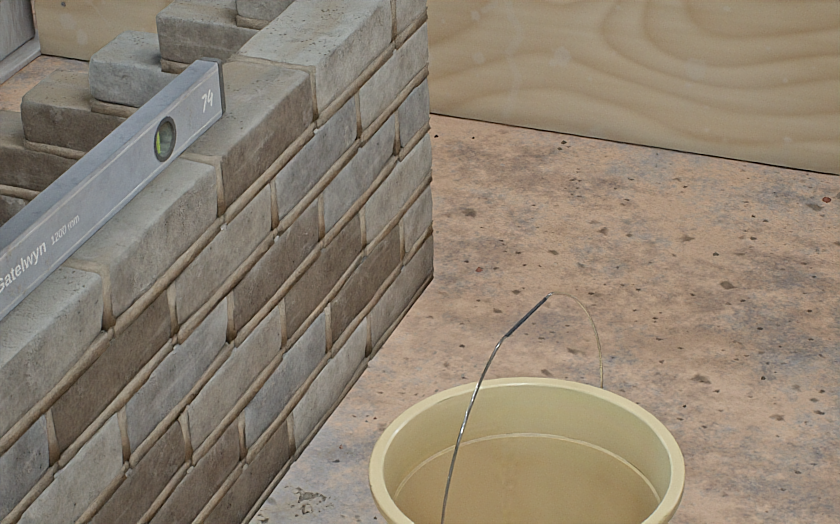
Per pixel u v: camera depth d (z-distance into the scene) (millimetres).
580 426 1917
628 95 2875
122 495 1863
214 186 1934
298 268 2168
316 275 2219
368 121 2285
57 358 1703
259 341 2100
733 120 2830
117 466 1842
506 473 1954
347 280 2312
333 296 2281
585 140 2935
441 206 2771
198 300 1944
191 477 1998
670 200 2767
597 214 2738
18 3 3228
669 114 2865
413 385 2384
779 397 2339
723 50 2782
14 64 3205
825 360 2404
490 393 1914
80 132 2580
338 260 2273
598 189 2801
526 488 1962
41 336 1672
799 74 2756
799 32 2725
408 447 1875
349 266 2312
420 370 2412
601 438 1908
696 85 2825
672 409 2324
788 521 2134
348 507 2179
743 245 2652
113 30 3177
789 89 2773
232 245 1996
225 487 2086
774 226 2694
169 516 1965
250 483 2143
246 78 2093
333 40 2173
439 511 1937
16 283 1697
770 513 2147
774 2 2717
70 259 1772
